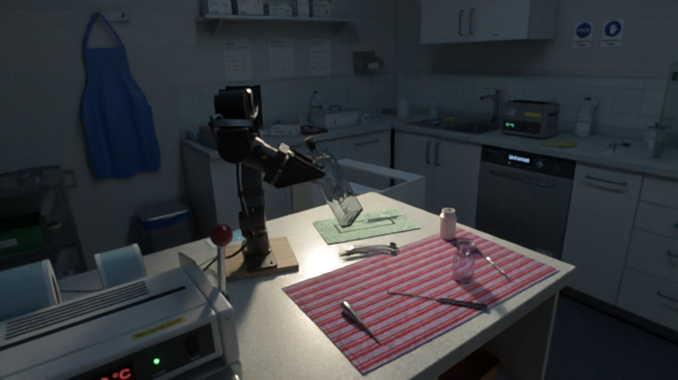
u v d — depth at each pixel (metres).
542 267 1.008
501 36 2.600
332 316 0.848
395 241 1.185
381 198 1.545
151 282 0.709
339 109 3.319
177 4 2.651
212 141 2.521
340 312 0.860
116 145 2.591
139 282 0.709
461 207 2.854
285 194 2.806
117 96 2.538
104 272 0.715
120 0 2.456
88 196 2.607
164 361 0.579
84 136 2.515
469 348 0.774
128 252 0.756
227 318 0.626
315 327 0.819
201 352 0.612
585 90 2.572
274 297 0.927
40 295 0.651
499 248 1.115
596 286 2.194
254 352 0.753
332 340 0.776
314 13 3.080
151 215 2.579
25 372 0.504
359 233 1.237
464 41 2.832
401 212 1.401
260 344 0.774
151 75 2.661
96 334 0.575
